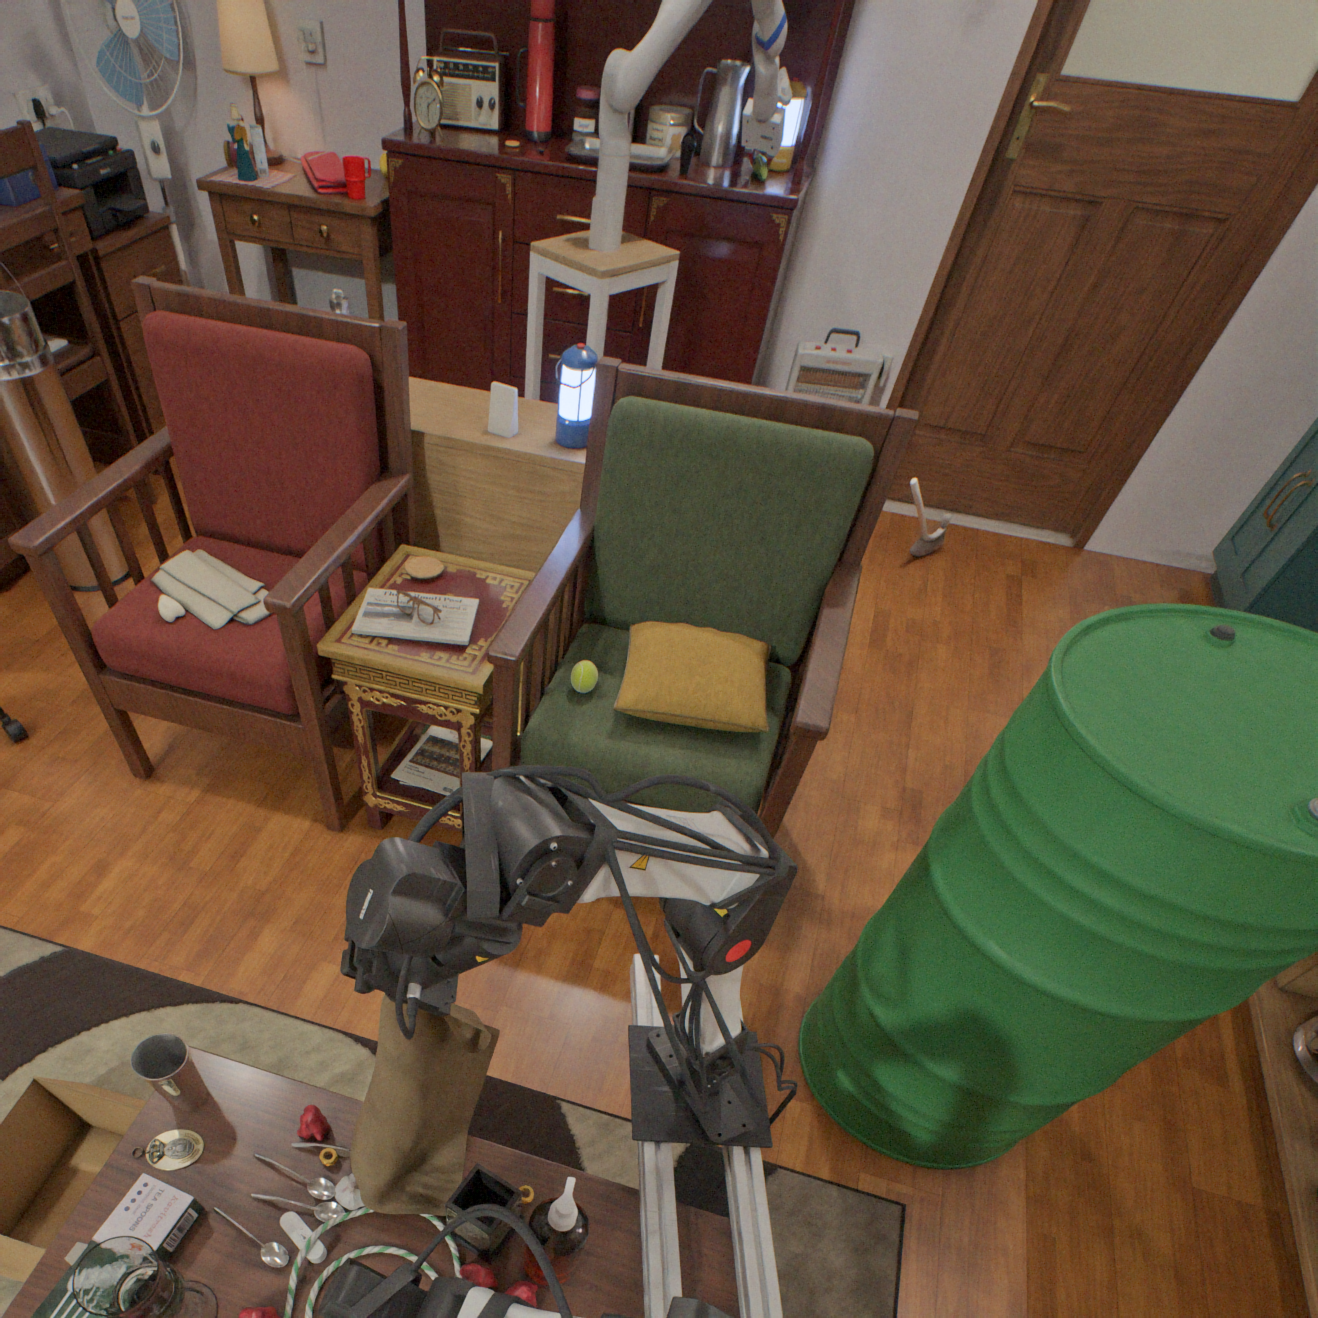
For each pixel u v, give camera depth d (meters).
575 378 1.683
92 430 2.780
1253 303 2.391
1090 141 2.294
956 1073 1.348
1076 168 2.342
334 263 3.031
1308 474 2.465
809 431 1.471
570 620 1.878
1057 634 2.702
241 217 2.674
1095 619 1.057
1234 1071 1.776
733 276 2.427
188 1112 0.993
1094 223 2.419
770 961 1.892
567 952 1.883
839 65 2.268
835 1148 1.636
